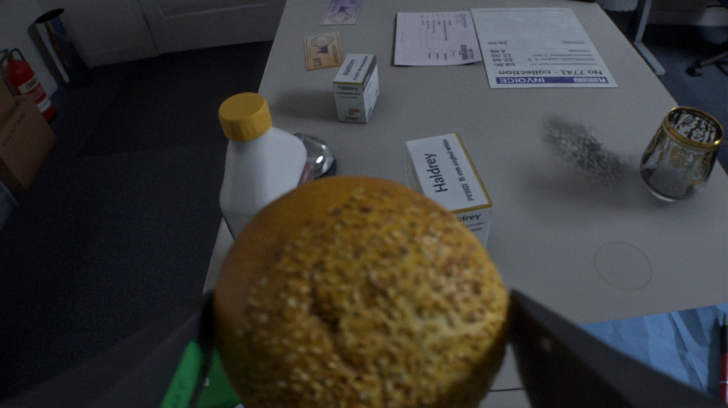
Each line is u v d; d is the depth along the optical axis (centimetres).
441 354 10.0
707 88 225.8
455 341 10.0
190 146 225.3
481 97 72.0
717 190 55.2
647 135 63.3
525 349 11.0
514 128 66.4
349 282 9.9
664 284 47.1
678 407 6.9
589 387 8.4
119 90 270.8
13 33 243.3
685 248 49.9
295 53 86.2
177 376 9.8
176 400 9.7
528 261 50.9
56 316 163.5
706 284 46.4
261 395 10.3
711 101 218.1
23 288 173.7
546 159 61.5
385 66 80.3
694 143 46.8
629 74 73.9
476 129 66.8
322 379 9.8
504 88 73.2
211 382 32.9
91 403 7.1
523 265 50.6
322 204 10.9
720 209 53.1
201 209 195.2
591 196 56.5
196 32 285.4
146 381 8.6
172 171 213.8
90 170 220.8
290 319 9.9
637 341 43.2
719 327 42.9
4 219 200.9
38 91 242.2
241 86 258.0
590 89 71.6
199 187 204.6
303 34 91.3
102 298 167.9
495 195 57.9
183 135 232.0
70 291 171.1
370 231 10.3
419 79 76.7
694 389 7.4
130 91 268.3
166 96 259.5
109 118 250.8
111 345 154.0
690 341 42.4
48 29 247.0
